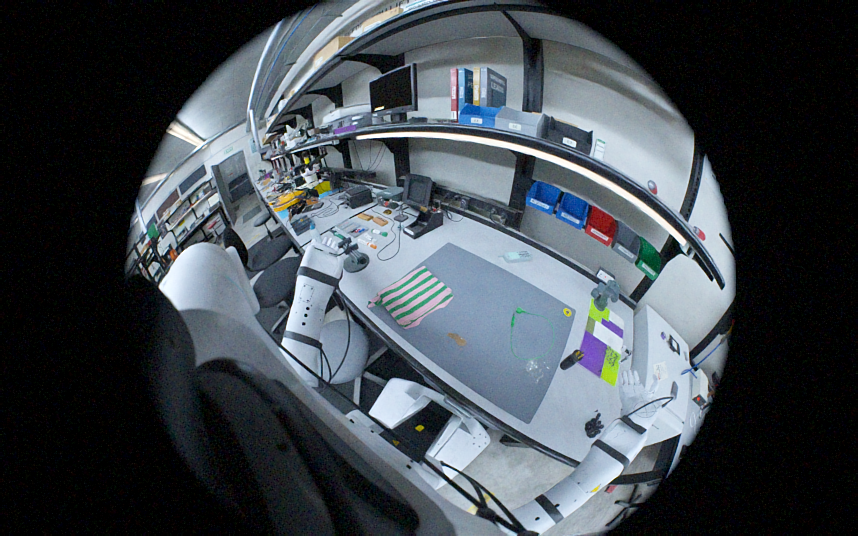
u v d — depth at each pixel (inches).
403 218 38.80
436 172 44.28
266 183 97.76
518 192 29.44
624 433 5.29
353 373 29.92
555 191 24.05
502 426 14.81
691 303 11.77
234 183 215.93
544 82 15.06
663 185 10.81
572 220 20.86
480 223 38.13
